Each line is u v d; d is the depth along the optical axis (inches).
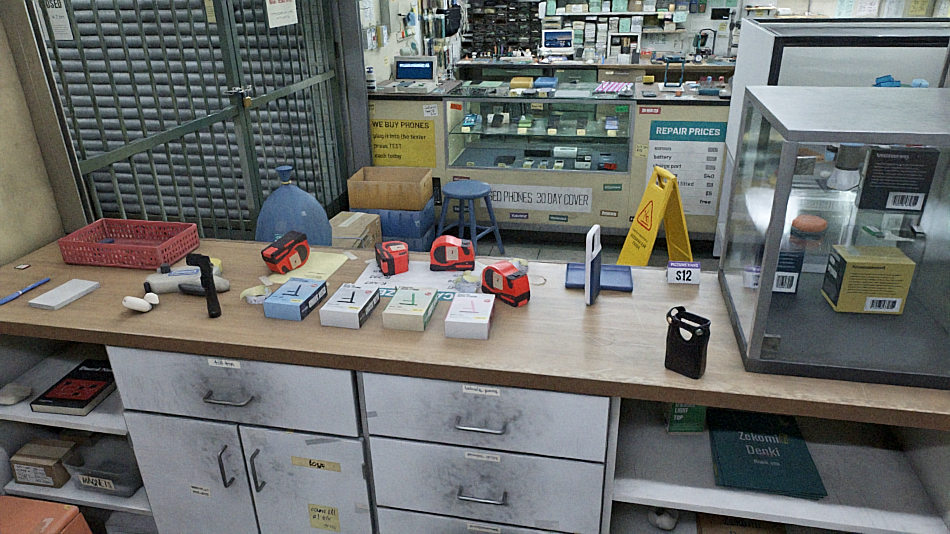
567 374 48.90
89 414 65.05
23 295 62.96
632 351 51.60
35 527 60.61
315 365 53.16
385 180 160.81
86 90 172.38
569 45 253.53
